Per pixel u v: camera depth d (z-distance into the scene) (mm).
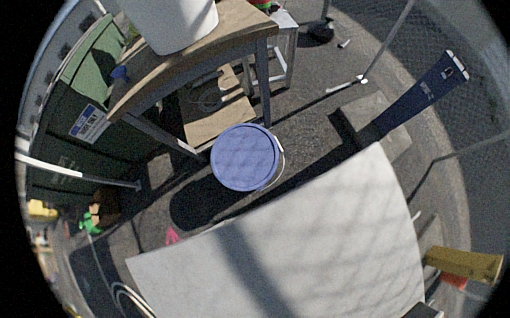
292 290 189
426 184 952
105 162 669
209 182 985
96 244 762
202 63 373
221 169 635
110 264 725
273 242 212
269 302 182
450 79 306
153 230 881
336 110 1095
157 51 307
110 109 287
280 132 1071
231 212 937
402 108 694
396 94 1190
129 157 832
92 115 371
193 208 938
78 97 244
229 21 359
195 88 987
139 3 128
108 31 357
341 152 1033
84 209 857
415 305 140
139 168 1007
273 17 641
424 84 470
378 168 239
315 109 1119
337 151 1035
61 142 247
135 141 755
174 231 890
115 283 641
